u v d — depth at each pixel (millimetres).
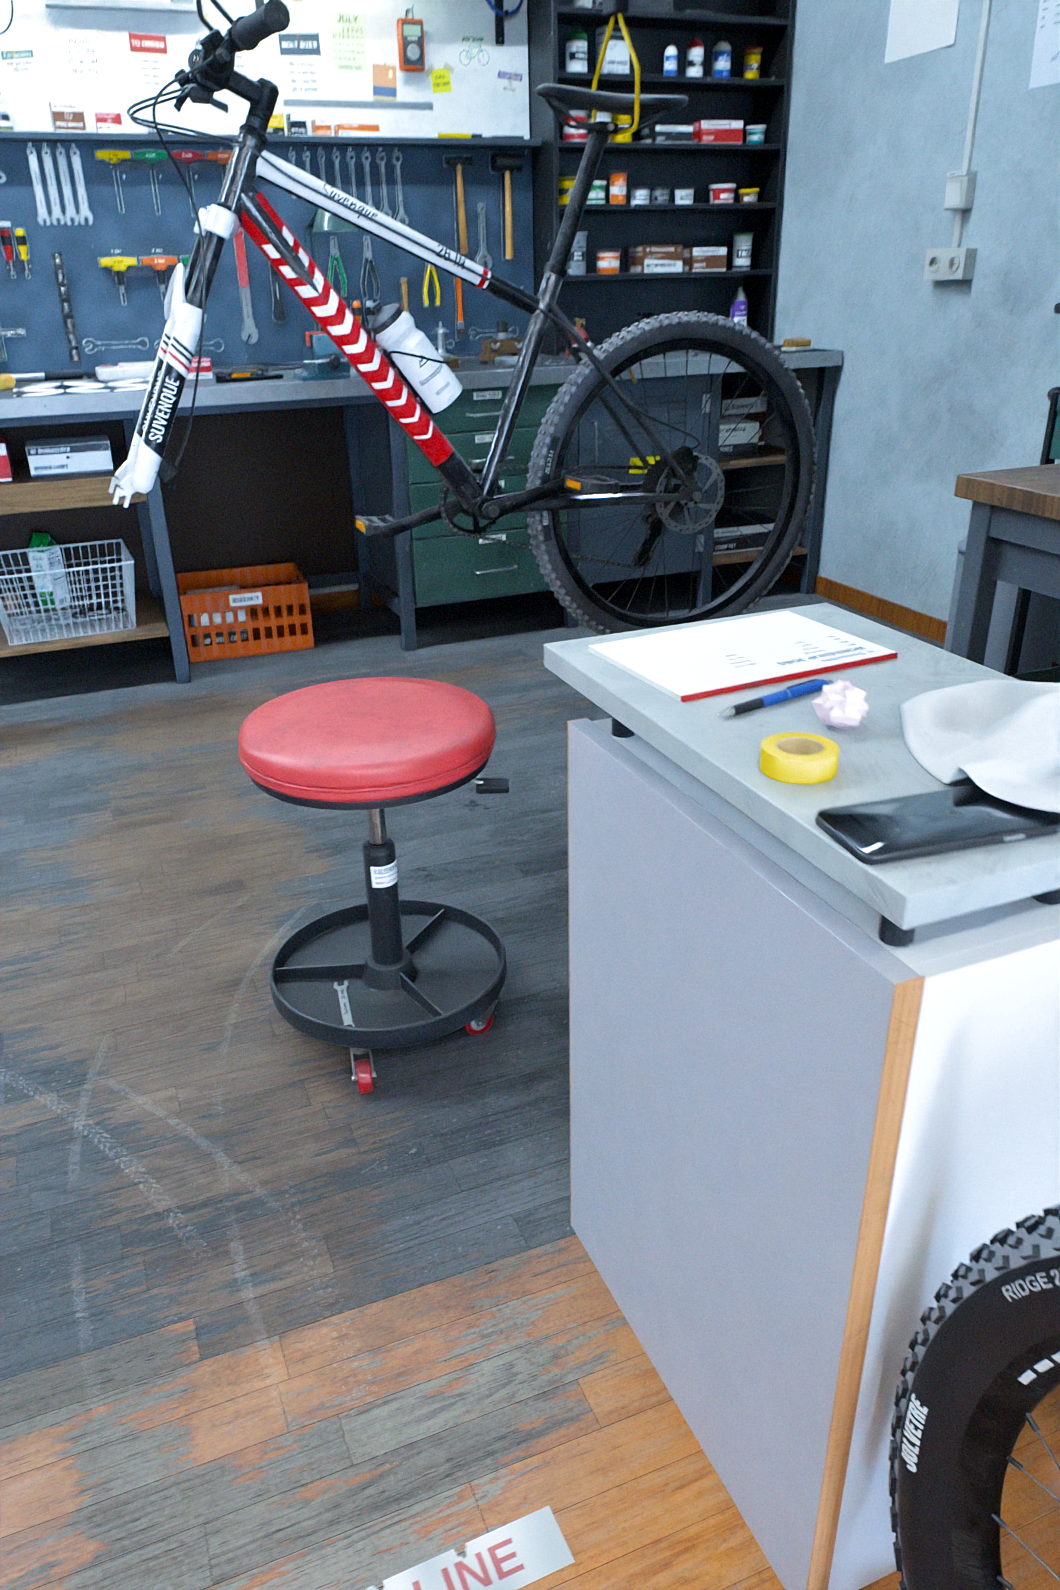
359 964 1818
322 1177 1552
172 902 2239
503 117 3673
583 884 1203
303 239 3577
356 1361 1289
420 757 1500
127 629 3368
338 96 3473
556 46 3477
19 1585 1077
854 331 3745
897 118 3395
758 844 914
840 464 3937
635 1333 1312
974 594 1541
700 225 4067
